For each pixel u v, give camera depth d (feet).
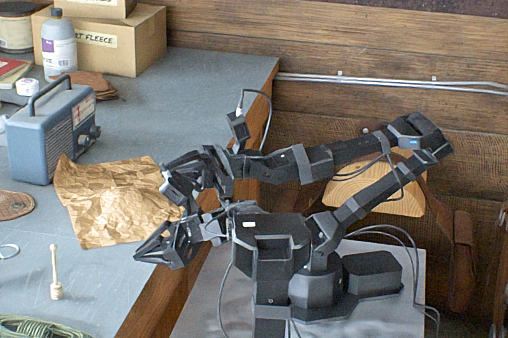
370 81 9.069
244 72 8.602
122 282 5.094
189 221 4.503
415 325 5.287
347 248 6.099
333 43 9.000
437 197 9.533
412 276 5.795
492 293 9.926
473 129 9.095
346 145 5.113
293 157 5.047
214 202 7.035
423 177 8.609
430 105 9.076
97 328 4.677
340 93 9.223
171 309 6.768
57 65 8.016
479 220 9.550
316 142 9.542
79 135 6.547
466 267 8.268
